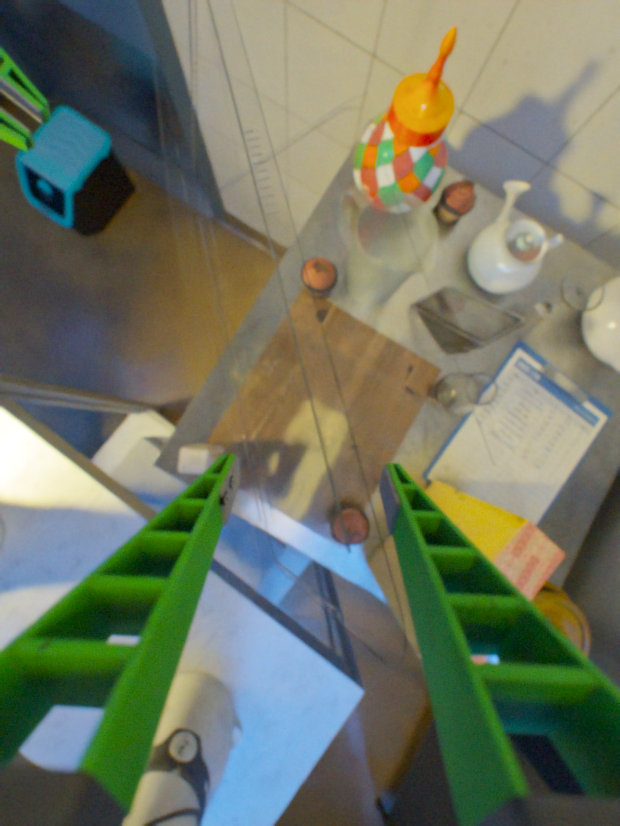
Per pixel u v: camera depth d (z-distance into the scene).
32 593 0.527
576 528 0.556
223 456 0.092
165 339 1.416
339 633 0.676
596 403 0.569
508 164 0.634
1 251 1.398
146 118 1.272
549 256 0.587
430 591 0.057
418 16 0.512
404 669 1.385
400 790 1.252
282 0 0.591
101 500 0.544
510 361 0.563
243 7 0.635
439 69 0.385
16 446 0.541
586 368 0.577
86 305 1.405
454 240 0.578
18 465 0.539
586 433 0.563
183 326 1.425
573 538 0.554
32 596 0.527
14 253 1.401
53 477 0.541
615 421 0.574
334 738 1.349
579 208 0.637
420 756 1.249
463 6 0.477
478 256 0.527
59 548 0.534
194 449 0.426
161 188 1.461
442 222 0.577
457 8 0.482
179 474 0.521
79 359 1.387
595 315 0.520
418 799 1.168
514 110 0.554
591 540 0.568
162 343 1.414
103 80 1.207
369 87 0.643
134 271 1.428
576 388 0.559
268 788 0.530
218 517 0.078
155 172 1.460
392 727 1.366
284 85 0.734
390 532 0.083
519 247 0.503
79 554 0.536
